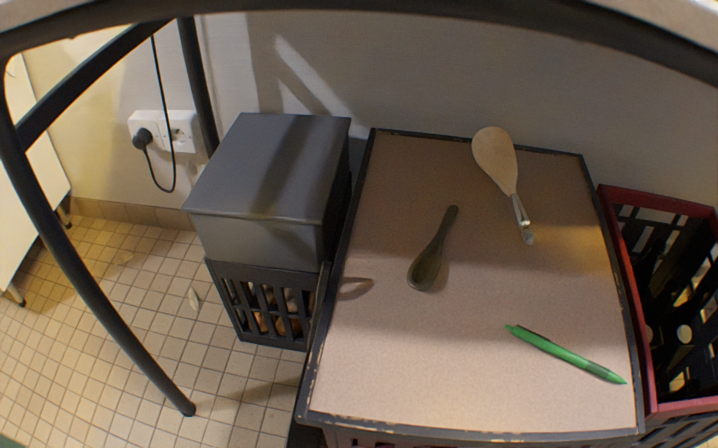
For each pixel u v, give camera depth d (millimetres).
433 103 722
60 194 969
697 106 593
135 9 180
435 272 422
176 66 732
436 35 633
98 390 728
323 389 348
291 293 864
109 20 185
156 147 838
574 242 467
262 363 807
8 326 803
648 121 652
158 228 1069
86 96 801
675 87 586
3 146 272
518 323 392
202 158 891
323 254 606
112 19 185
